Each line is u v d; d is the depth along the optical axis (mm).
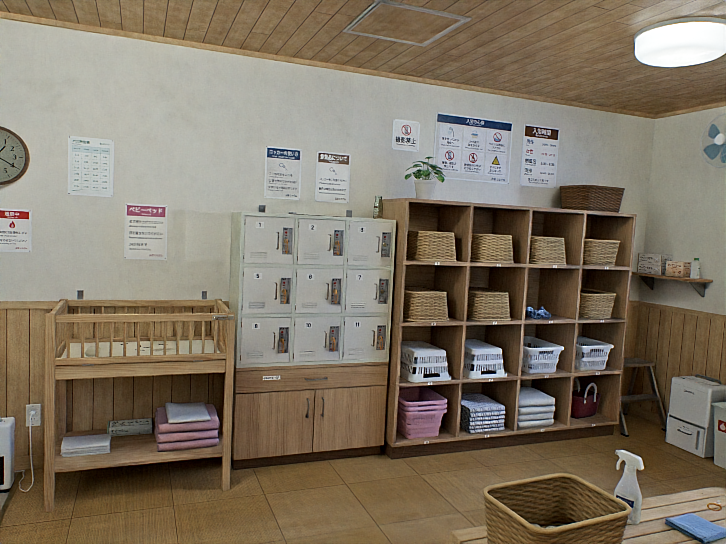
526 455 3684
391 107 3716
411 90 3756
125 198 3193
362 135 3662
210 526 2645
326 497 2982
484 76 3651
